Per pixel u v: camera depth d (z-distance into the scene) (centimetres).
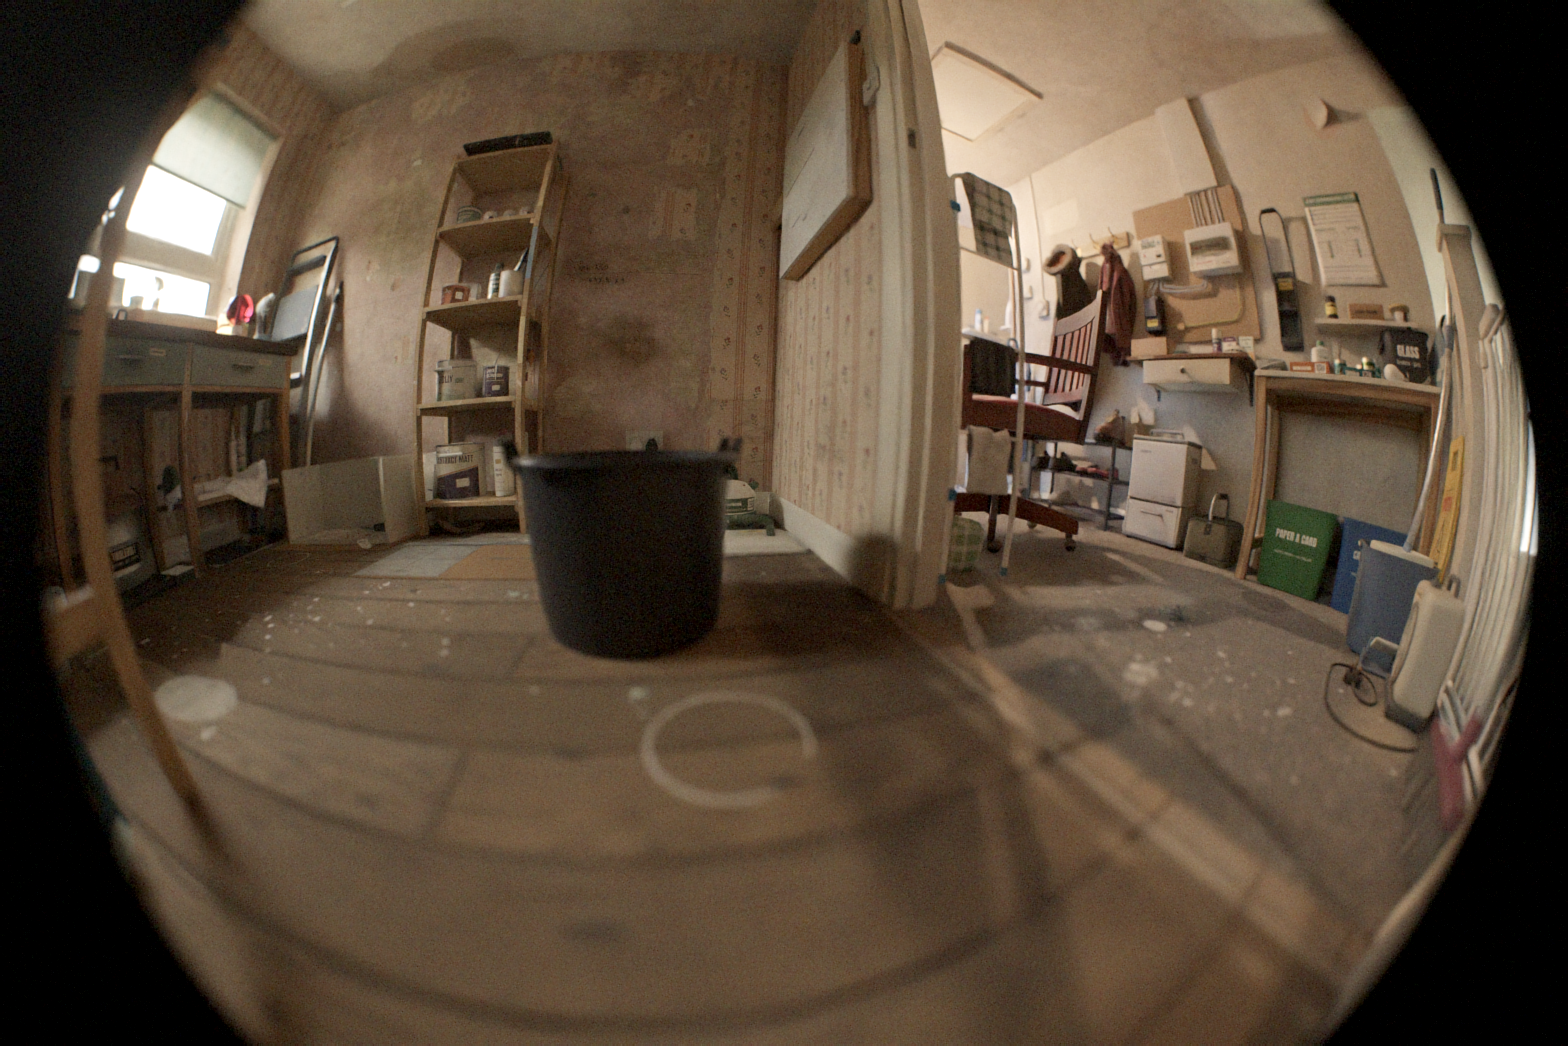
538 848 24.0
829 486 111.6
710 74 123.6
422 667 45.0
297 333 88.2
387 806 21.5
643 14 86.0
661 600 56.8
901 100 57.8
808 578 97.7
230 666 24.3
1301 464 78.6
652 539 53.9
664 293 147.4
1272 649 45.4
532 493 52.0
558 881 21.5
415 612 60.9
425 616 60.2
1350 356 46.6
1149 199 119.8
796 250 112.0
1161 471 134.0
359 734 28.3
